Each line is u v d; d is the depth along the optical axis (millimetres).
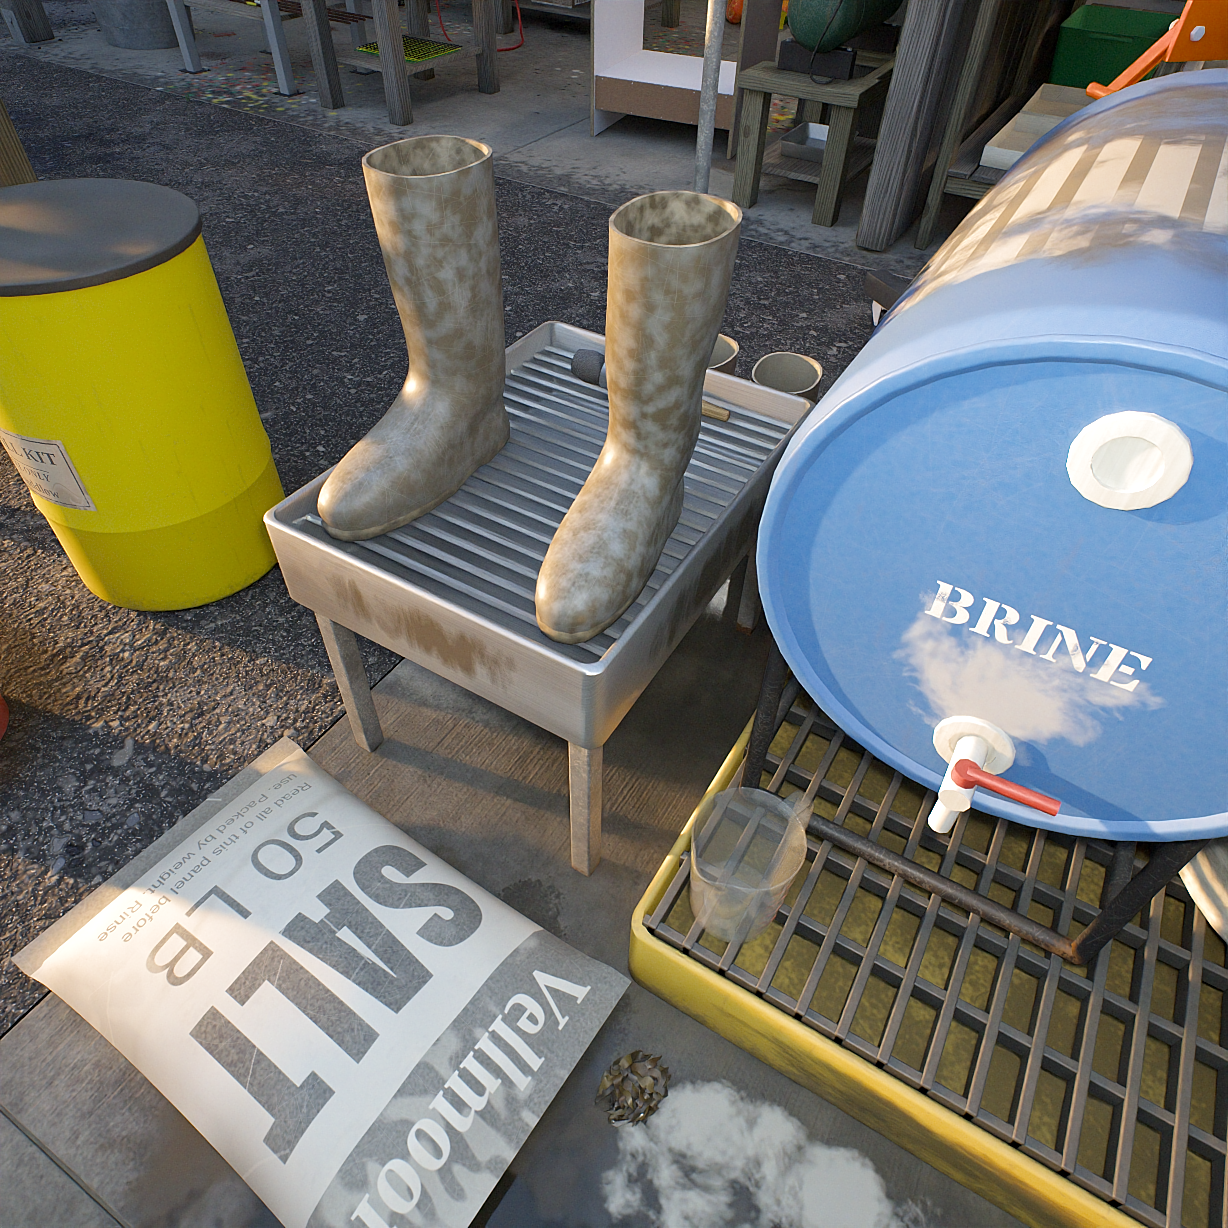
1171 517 539
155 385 1215
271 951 940
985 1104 955
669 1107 952
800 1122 945
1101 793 703
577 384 1272
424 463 985
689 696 1375
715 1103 956
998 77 3146
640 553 892
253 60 4128
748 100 2729
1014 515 593
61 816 1188
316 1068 870
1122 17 3384
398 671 1395
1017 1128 824
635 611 1051
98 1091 948
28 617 1456
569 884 1137
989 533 611
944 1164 896
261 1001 907
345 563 925
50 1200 877
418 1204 833
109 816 1190
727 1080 973
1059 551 592
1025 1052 890
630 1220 877
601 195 2989
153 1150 909
